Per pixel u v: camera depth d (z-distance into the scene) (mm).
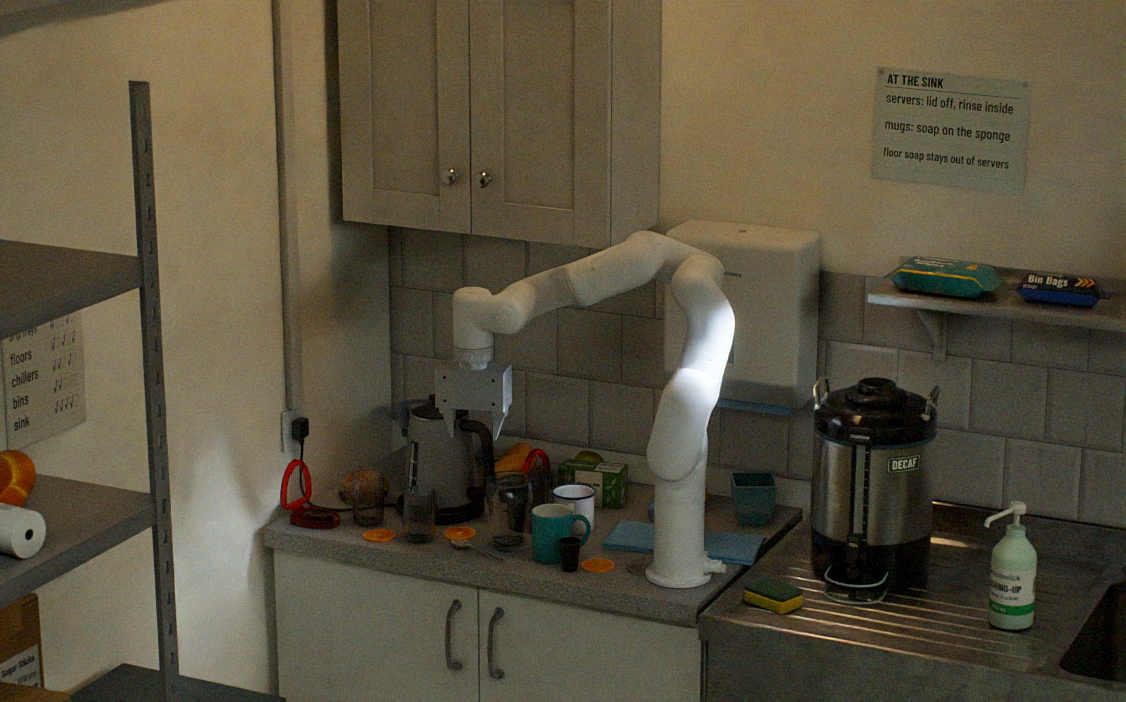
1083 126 4255
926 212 4430
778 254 4437
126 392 4157
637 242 4165
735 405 4617
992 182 4355
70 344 3984
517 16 4424
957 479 4533
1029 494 4475
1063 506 4451
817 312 4555
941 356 4476
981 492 4518
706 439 4260
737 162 4576
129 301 4132
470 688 4504
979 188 4370
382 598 4542
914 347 4502
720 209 4618
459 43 4485
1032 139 4303
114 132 4031
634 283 4170
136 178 3363
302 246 4653
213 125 4309
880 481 4205
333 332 4807
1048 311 4177
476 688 4498
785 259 4433
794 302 4449
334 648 4626
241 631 4616
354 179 4669
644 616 4289
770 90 4507
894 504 4221
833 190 4502
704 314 4121
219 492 4480
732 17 4503
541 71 4432
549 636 4393
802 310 4469
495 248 4858
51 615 4032
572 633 4368
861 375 4566
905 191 4438
